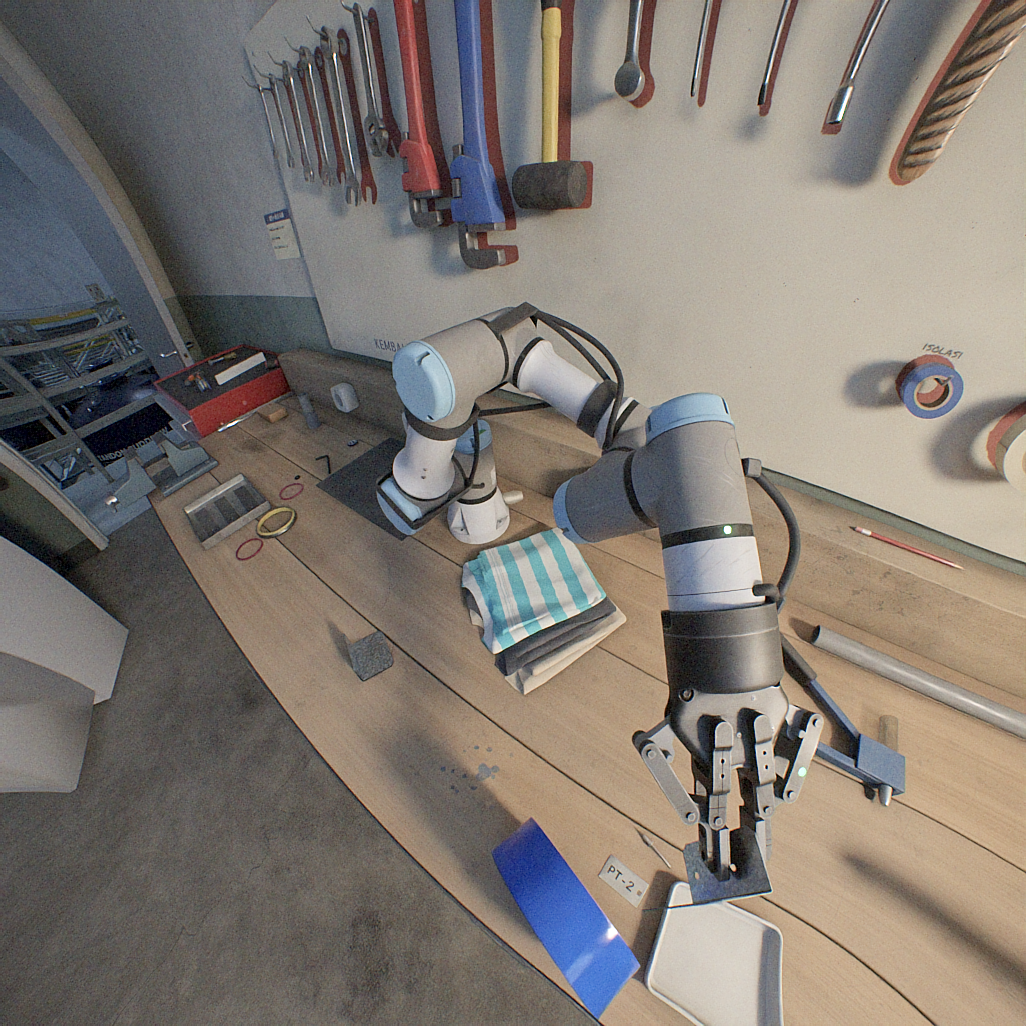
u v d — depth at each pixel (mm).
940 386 353
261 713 1264
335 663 517
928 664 455
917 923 270
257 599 603
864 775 356
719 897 190
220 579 637
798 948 265
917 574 418
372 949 778
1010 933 268
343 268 852
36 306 6709
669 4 302
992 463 354
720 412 226
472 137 462
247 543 707
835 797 355
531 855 255
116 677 1324
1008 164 250
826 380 434
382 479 532
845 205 322
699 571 211
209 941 763
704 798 208
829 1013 239
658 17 312
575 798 388
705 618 200
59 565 1734
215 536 700
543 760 420
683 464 224
